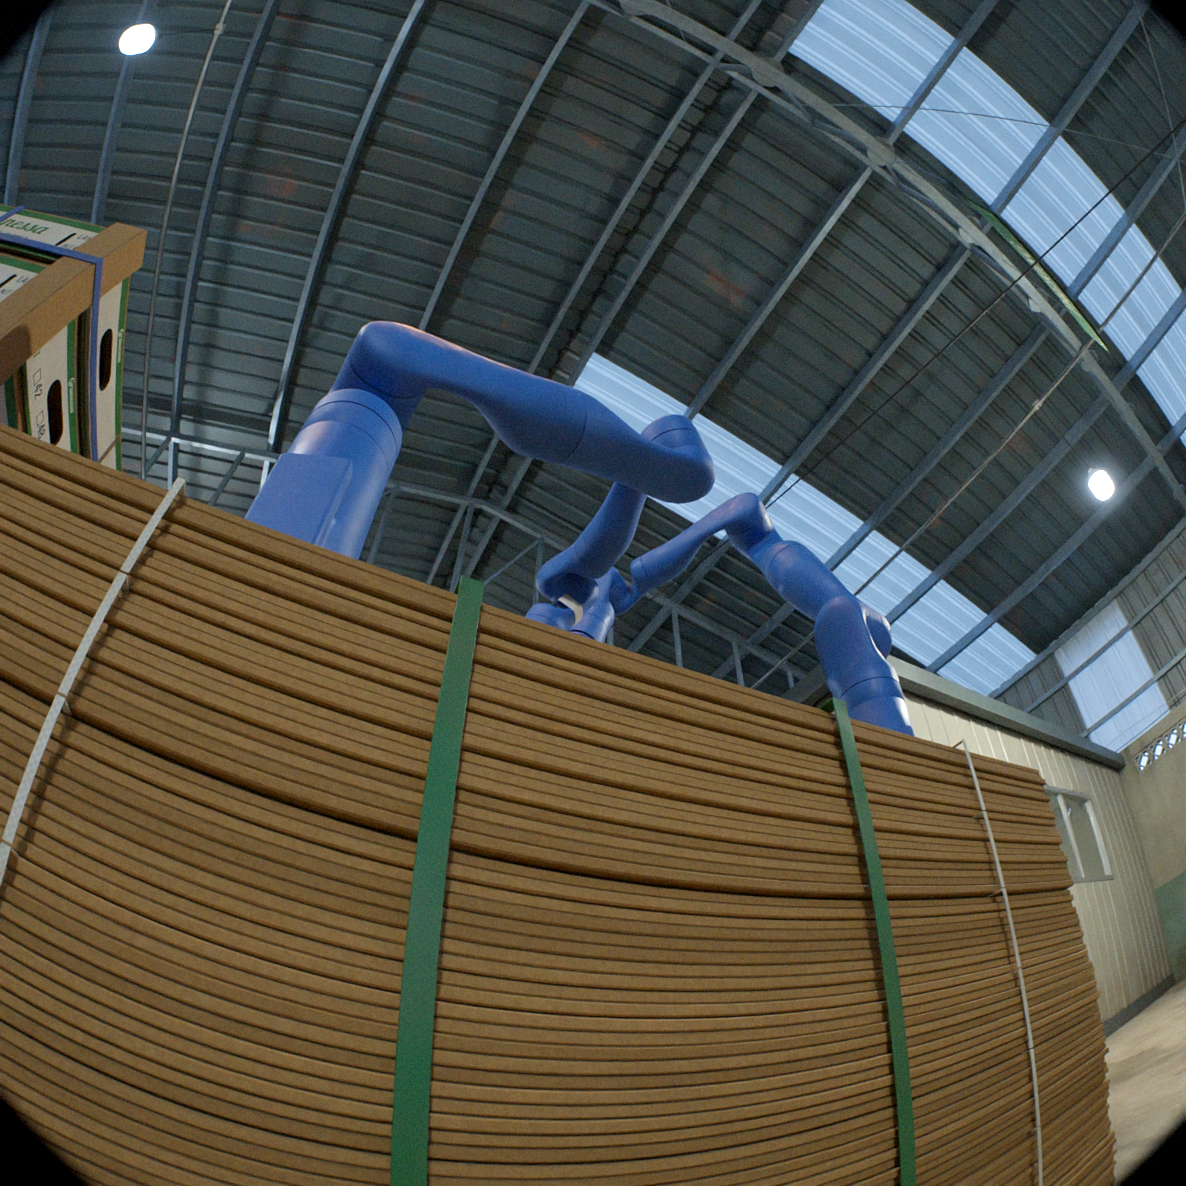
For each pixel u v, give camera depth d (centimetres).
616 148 398.4
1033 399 462.7
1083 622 580.8
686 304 484.7
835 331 475.1
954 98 324.2
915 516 565.0
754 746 46.2
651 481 82.2
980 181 362.3
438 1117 20.5
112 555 30.1
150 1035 16.7
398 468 590.7
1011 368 442.7
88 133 263.5
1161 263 341.6
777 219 424.8
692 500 88.2
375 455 50.0
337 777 30.5
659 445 79.6
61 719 23.8
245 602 33.6
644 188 427.5
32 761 20.4
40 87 210.7
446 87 336.8
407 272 444.0
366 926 26.3
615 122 380.6
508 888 31.4
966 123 334.5
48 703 24.0
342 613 36.6
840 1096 28.4
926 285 431.4
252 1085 17.6
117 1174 10.9
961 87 316.9
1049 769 386.9
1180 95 232.6
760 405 529.4
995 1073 33.1
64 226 46.4
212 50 201.3
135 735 25.4
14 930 15.5
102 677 26.3
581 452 73.9
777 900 38.5
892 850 45.3
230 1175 14.1
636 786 38.9
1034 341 421.3
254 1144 15.9
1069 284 388.7
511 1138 21.4
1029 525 542.5
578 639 45.1
